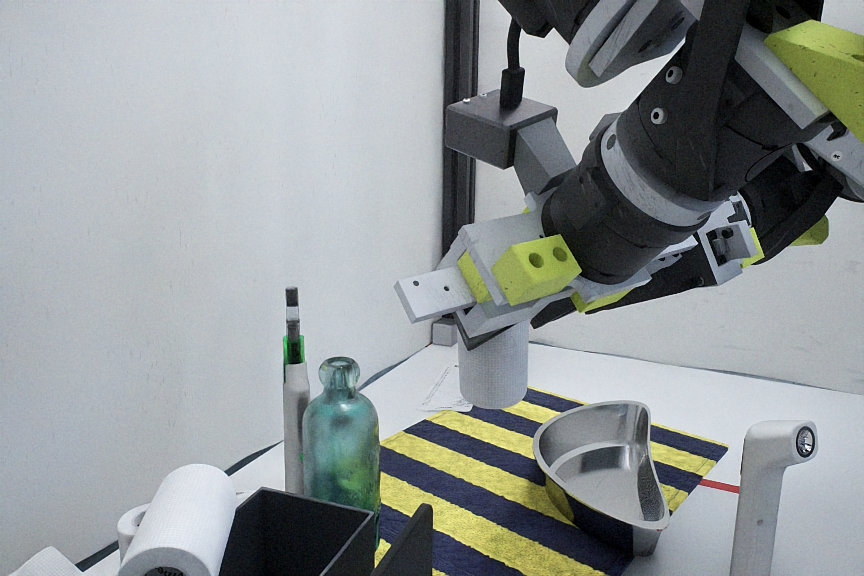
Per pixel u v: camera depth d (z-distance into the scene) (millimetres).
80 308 536
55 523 541
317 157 799
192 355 645
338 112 818
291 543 438
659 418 843
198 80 614
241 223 689
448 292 312
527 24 296
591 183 283
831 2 860
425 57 994
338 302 865
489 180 1102
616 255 305
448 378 966
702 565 566
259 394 742
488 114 337
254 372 732
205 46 618
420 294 305
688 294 998
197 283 641
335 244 846
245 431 733
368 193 905
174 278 613
